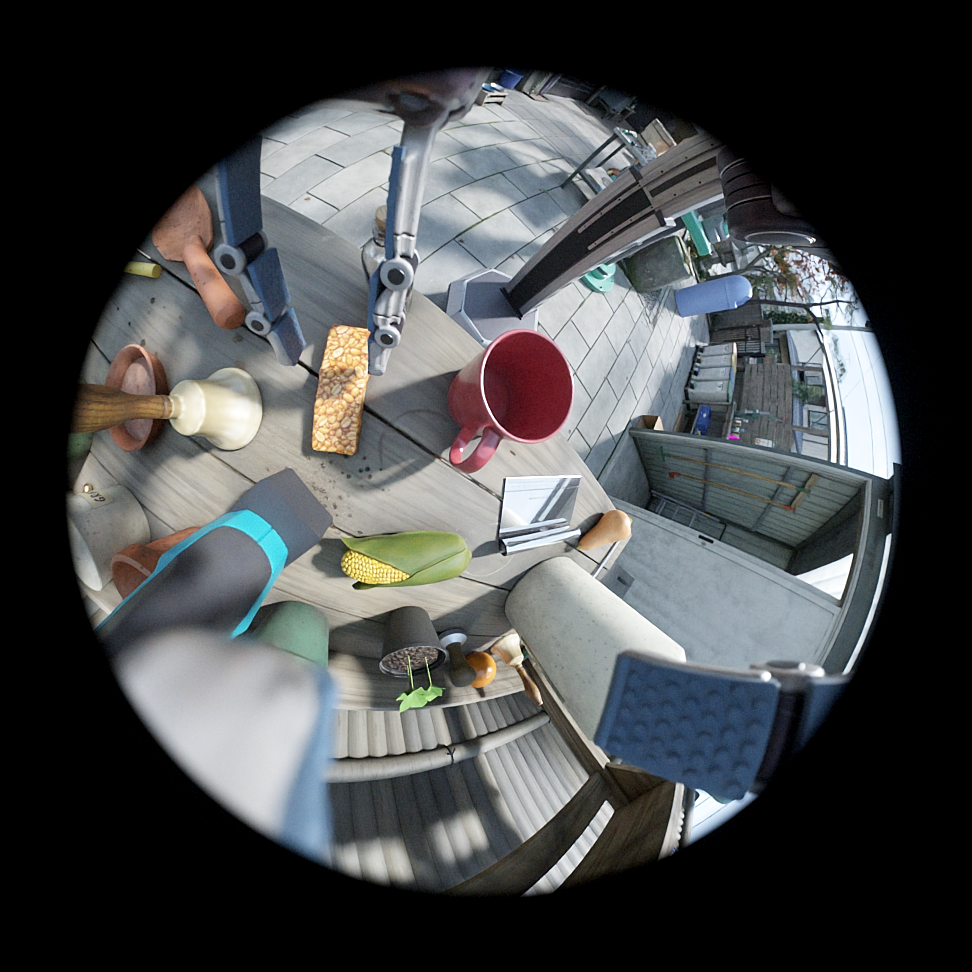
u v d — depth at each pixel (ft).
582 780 0.706
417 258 0.209
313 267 0.314
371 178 1.133
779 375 3.615
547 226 2.588
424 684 0.850
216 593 0.172
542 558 1.086
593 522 1.202
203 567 0.170
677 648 0.461
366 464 0.586
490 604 1.035
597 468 5.341
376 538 0.592
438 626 0.933
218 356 0.272
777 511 2.519
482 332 2.285
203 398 0.210
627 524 1.032
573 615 0.732
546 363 0.453
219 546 0.223
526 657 1.361
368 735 0.685
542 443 0.838
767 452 2.055
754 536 3.685
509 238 2.492
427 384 0.588
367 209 1.454
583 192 2.347
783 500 2.225
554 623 0.752
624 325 4.294
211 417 0.245
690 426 7.966
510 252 2.622
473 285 2.011
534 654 0.769
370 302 0.230
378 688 0.680
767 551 3.124
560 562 1.057
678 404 7.056
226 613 0.175
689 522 6.000
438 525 0.756
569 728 0.847
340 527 0.596
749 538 3.819
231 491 0.398
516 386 0.640
